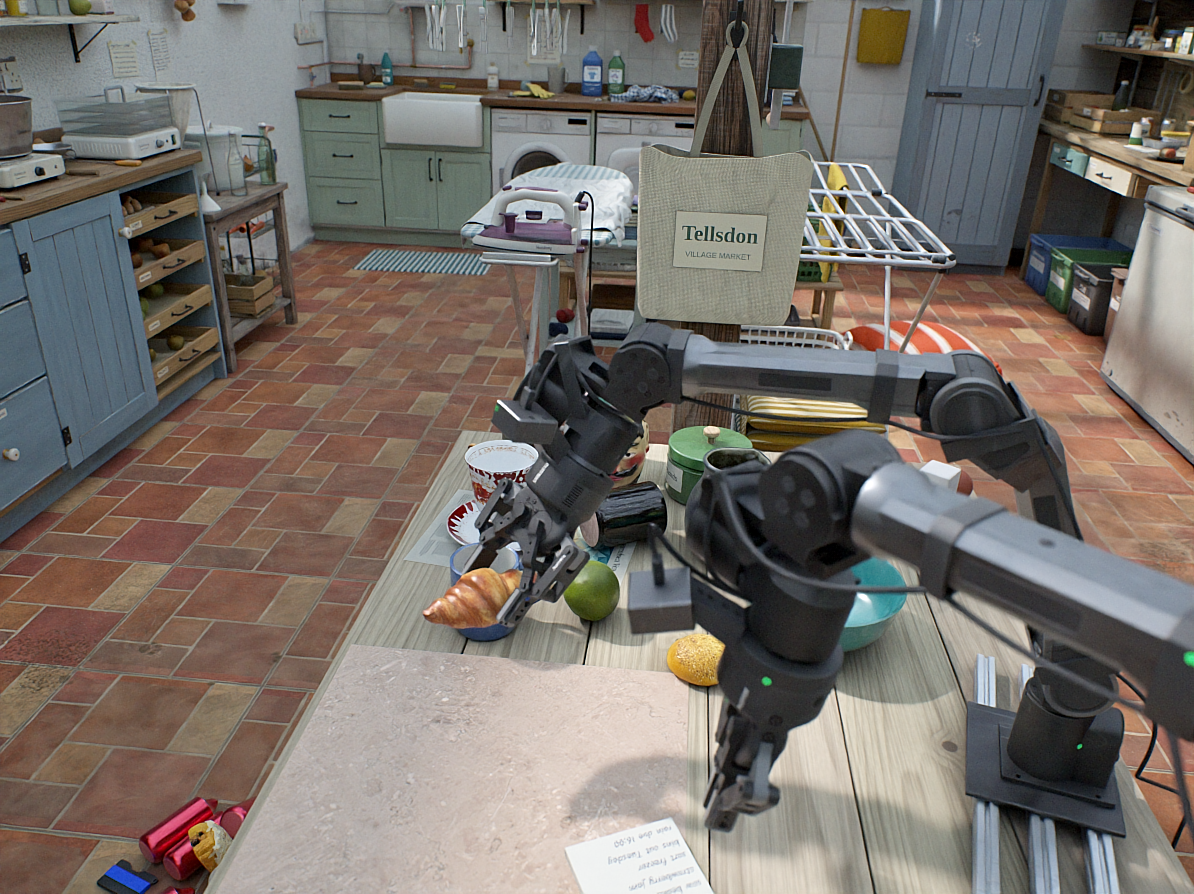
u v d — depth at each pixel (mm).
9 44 3218
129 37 3892
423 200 5761
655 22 5723
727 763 644
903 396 777
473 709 1001
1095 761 876
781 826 872
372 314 4648
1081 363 4318
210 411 3532
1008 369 4215
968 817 889
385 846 837
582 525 1307
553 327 3750
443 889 799
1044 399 3901
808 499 531
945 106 5316
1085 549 452
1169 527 2953
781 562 586
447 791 897
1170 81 4927
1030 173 5892
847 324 4740
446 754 941
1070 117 5326
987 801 886
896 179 5881
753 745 608
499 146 5589
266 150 5100
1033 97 5243
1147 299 3703
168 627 2337
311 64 5652
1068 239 5458
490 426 3488
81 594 2451
